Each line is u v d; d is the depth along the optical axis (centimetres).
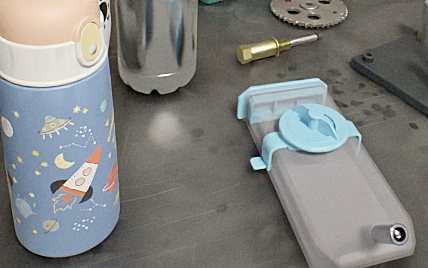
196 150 51.2
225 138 52.9
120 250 41.7
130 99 56.5
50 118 35.3
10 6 33.3
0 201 44.5
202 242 42.9
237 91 59.2
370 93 61.0
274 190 48.0
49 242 39.5
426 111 58.4
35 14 33.0
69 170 37.3
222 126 54.3
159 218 44.5
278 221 45.3
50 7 33.4
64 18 33.6
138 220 44.1
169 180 47.9
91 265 40.5
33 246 40.0
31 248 40.2
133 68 55.3
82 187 38.4
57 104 35.1
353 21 74.1
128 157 49.7
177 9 53.2
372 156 52.7
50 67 34.0
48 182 37.2
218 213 45.4
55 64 34.1
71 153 36.9
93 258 40.9
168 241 42.7
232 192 47.4
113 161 40.6
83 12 34.5
